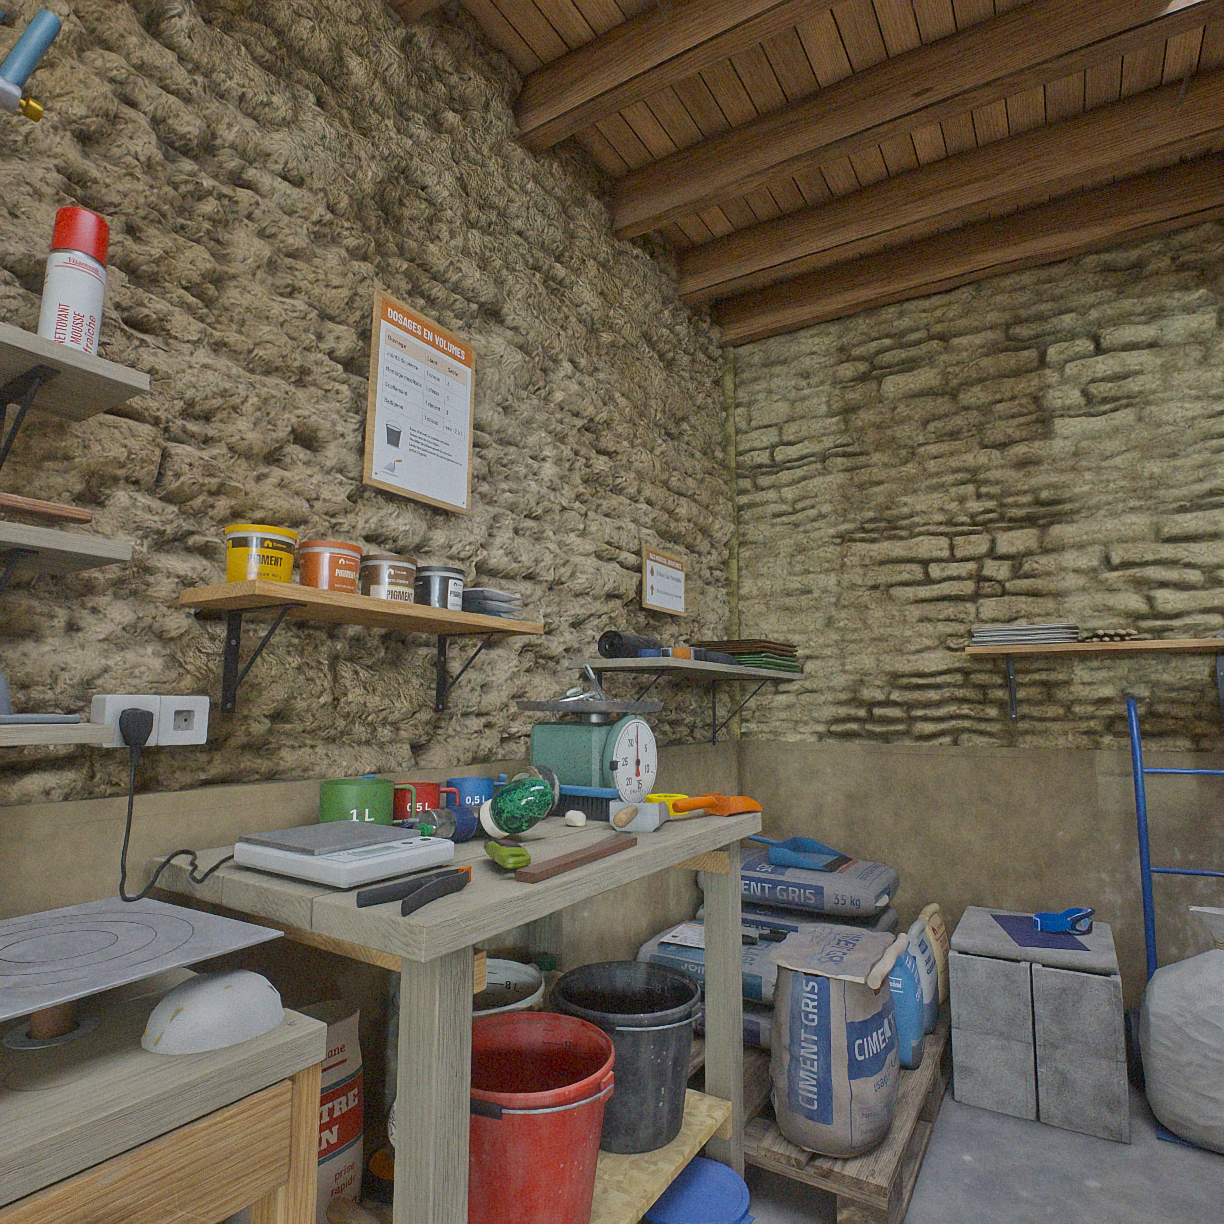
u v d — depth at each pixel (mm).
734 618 3055
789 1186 1612
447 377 1649
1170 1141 1753
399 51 1637
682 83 2074
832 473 2931
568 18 1875
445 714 1614
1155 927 2191
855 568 2836
